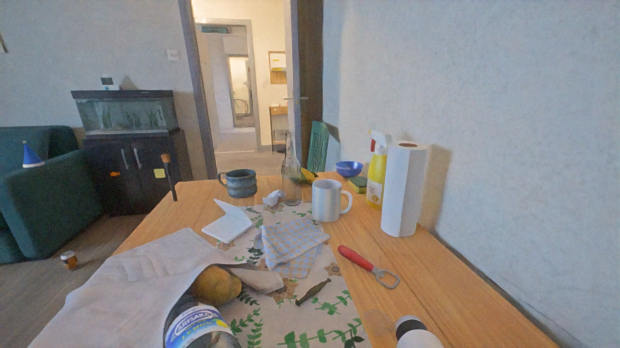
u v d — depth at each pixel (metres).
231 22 3.757
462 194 0.549
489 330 0.382
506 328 0.386
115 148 2.014
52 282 1.490
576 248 0.348
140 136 2.034
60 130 2.052
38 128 1.961
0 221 1.546
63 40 1.996
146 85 2.212
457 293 0.451
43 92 2.086
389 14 0.800
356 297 0.444
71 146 2.129
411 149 0.543
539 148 0.386
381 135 0.695
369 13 0.943
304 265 0.519
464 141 0.533
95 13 1.977
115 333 0.379
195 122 2.395
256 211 0.752
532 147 0.396
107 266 0.519
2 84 2.016
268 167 3.617
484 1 0.461
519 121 0.414
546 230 0.385
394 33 0.778
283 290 0.459
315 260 0.538
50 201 1.712
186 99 2.312
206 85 4.318
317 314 0.410
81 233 1.992
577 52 0.331
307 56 2.294
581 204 0.339
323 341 0.366
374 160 0.730
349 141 1.287
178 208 0.775
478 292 0.453
